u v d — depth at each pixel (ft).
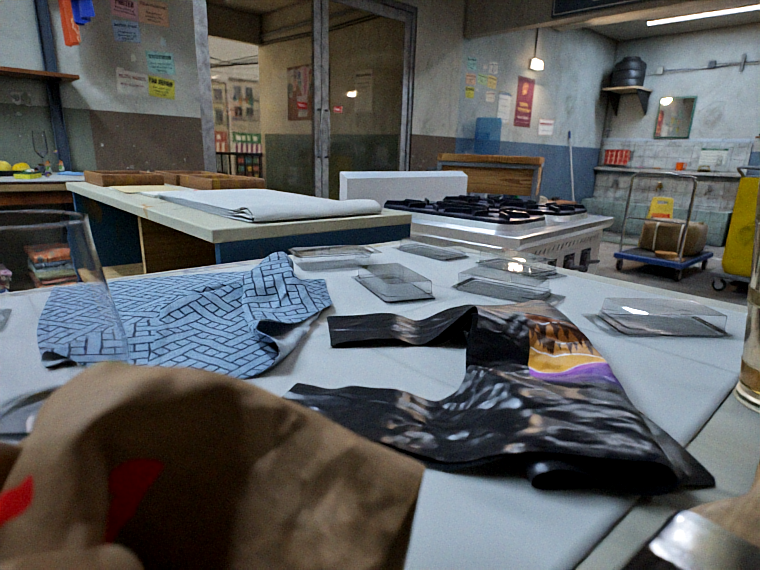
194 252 3.633
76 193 4.662
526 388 0.946
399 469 0.544
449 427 0.942
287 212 2.697
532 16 13.589
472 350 1.172
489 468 0.840
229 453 0.542
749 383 1.090
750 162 19.459
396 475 0.538
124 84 9.327
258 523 0.511
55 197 7.388
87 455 0.455
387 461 0.546
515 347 1.203
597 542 0.693
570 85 20.395
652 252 14.786
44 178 7.432
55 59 8.448
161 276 1.985
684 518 0.670
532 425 0.844
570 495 0.780
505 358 1.182
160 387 0.514
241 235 2.473
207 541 0.515
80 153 9.104
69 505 0.436
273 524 0.506
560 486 0.793
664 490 0.762
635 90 21.338
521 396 0.920
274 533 0.502
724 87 19.657
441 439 0.906
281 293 1.578
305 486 0.522
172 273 2.037
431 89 14.934
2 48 8.021
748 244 11.924
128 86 9.381
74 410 0.483
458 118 16.089
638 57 20.793
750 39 18.803
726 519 0.678
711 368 1.287
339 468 0.530
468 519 0.721
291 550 0.491
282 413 0.549
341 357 1.266
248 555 0.499
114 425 0.483
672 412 1.052
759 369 1.060
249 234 2.502
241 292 1.595
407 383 1.137
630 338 1.482
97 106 9.115
